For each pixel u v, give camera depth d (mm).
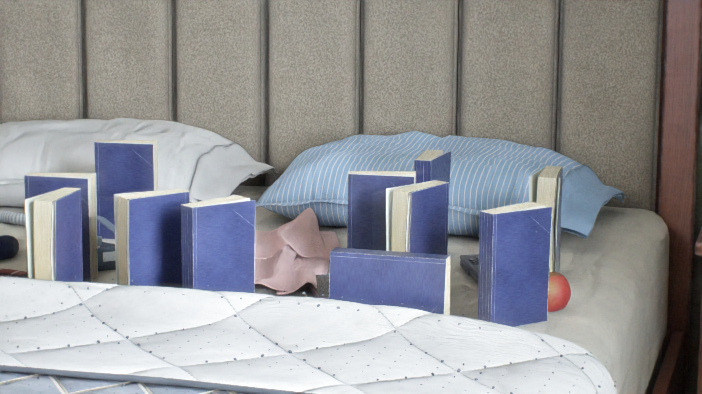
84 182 2927
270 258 3123
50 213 2740
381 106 3773
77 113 3967
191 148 3550
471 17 3698
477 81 3717
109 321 2633
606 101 3659
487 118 3728
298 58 3800
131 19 3887
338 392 2294
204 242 2723
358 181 2973
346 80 3791
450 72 3736
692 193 3672
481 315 2713
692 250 3732
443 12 3702
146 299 2677
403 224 2836
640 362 3131
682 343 3673
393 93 3767
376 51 3759
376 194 2972
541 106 3692
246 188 3794
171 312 2648
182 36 3865
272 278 2942
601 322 2792
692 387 3842
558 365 2437
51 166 3496
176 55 3886
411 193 2826
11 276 2928
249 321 2614
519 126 3708
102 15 3902
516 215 2693
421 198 2848
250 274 2783
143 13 3872
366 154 3418
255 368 2395
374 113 3779
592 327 2746
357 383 2339
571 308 2843
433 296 2690
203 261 2728
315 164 3402
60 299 2702
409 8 3722
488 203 3268
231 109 3862
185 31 3861
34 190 2949
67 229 2797
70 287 2716
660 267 3439
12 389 2358
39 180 2944
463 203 3282
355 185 2975
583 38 3649
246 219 2760
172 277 2823
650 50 3618
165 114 3913
